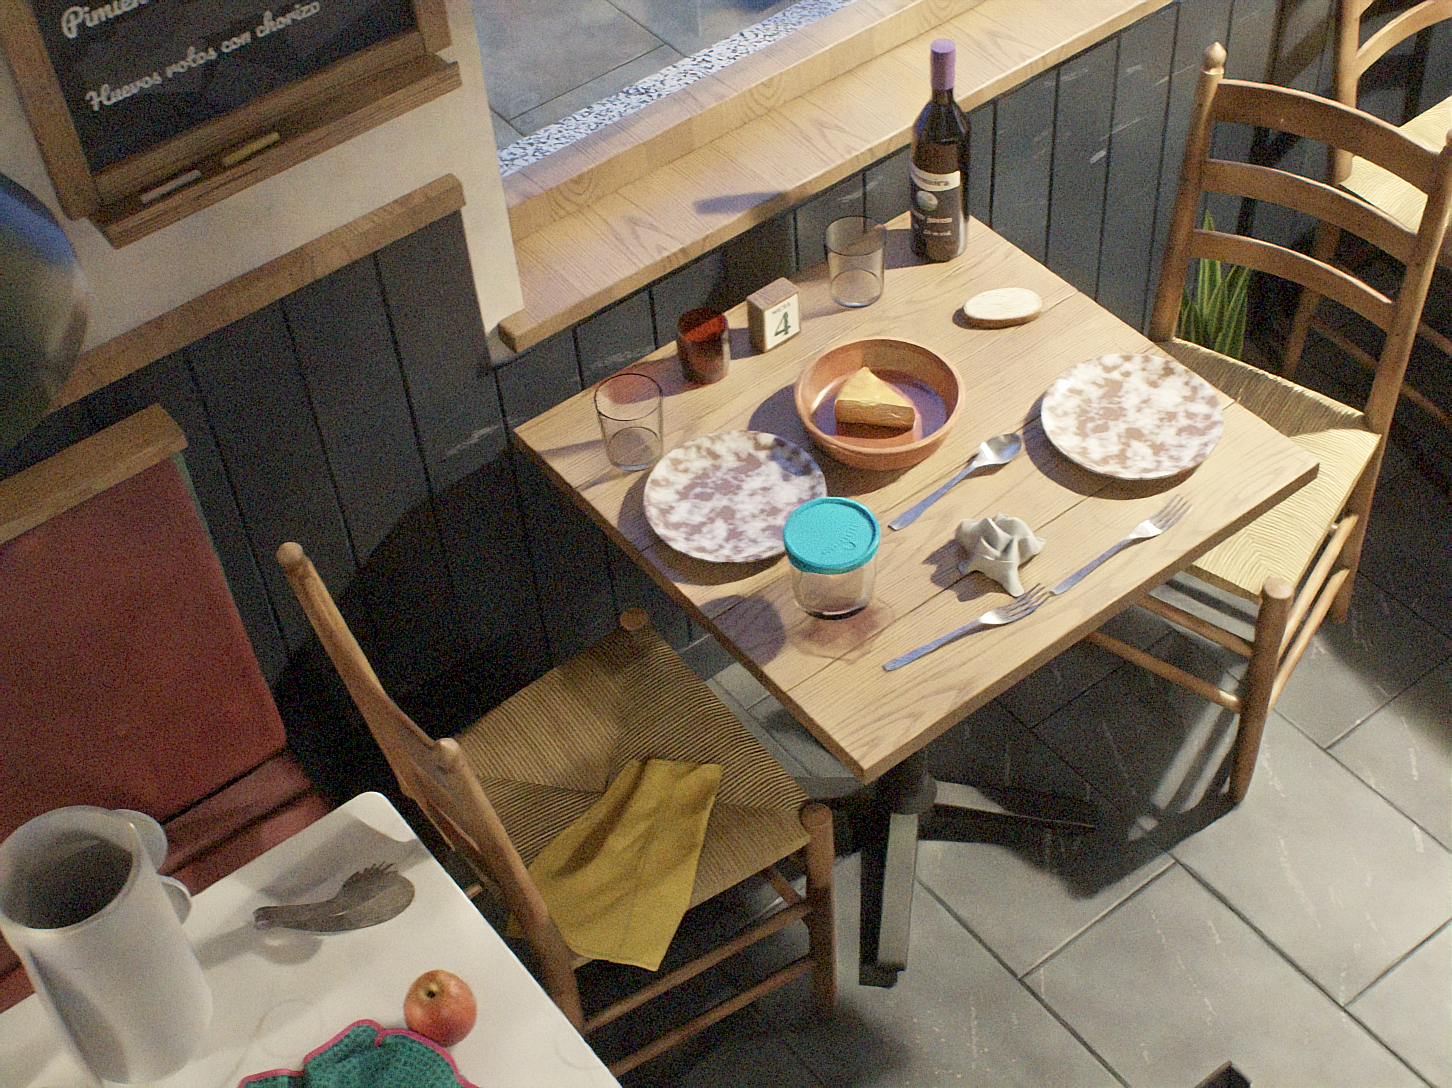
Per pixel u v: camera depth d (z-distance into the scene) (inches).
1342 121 105.19
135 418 86.51
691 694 102.74
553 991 94.49
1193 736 120.99
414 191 90.45
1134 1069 107.13
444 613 107.57
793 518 89.01
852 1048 108.94
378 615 104.49
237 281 87.11
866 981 111.55
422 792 91.01
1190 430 95.58
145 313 85.61
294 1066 77.11
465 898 81.60
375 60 84.21
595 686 103.59
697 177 104.87
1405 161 103.95
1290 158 133.41
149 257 84.14
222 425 90.99
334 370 93.19
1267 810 117.23
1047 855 116.17
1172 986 110.18
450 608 107.63
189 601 92.37
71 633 89.42
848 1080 107.73
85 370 84.12
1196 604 127.65
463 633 109.70
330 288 90.31
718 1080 108.20
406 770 88.34
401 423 97.71
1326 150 135.61
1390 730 120.39
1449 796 117.09
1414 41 134.56
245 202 85.50
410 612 105.87
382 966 79.75
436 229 92.12
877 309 103.26
